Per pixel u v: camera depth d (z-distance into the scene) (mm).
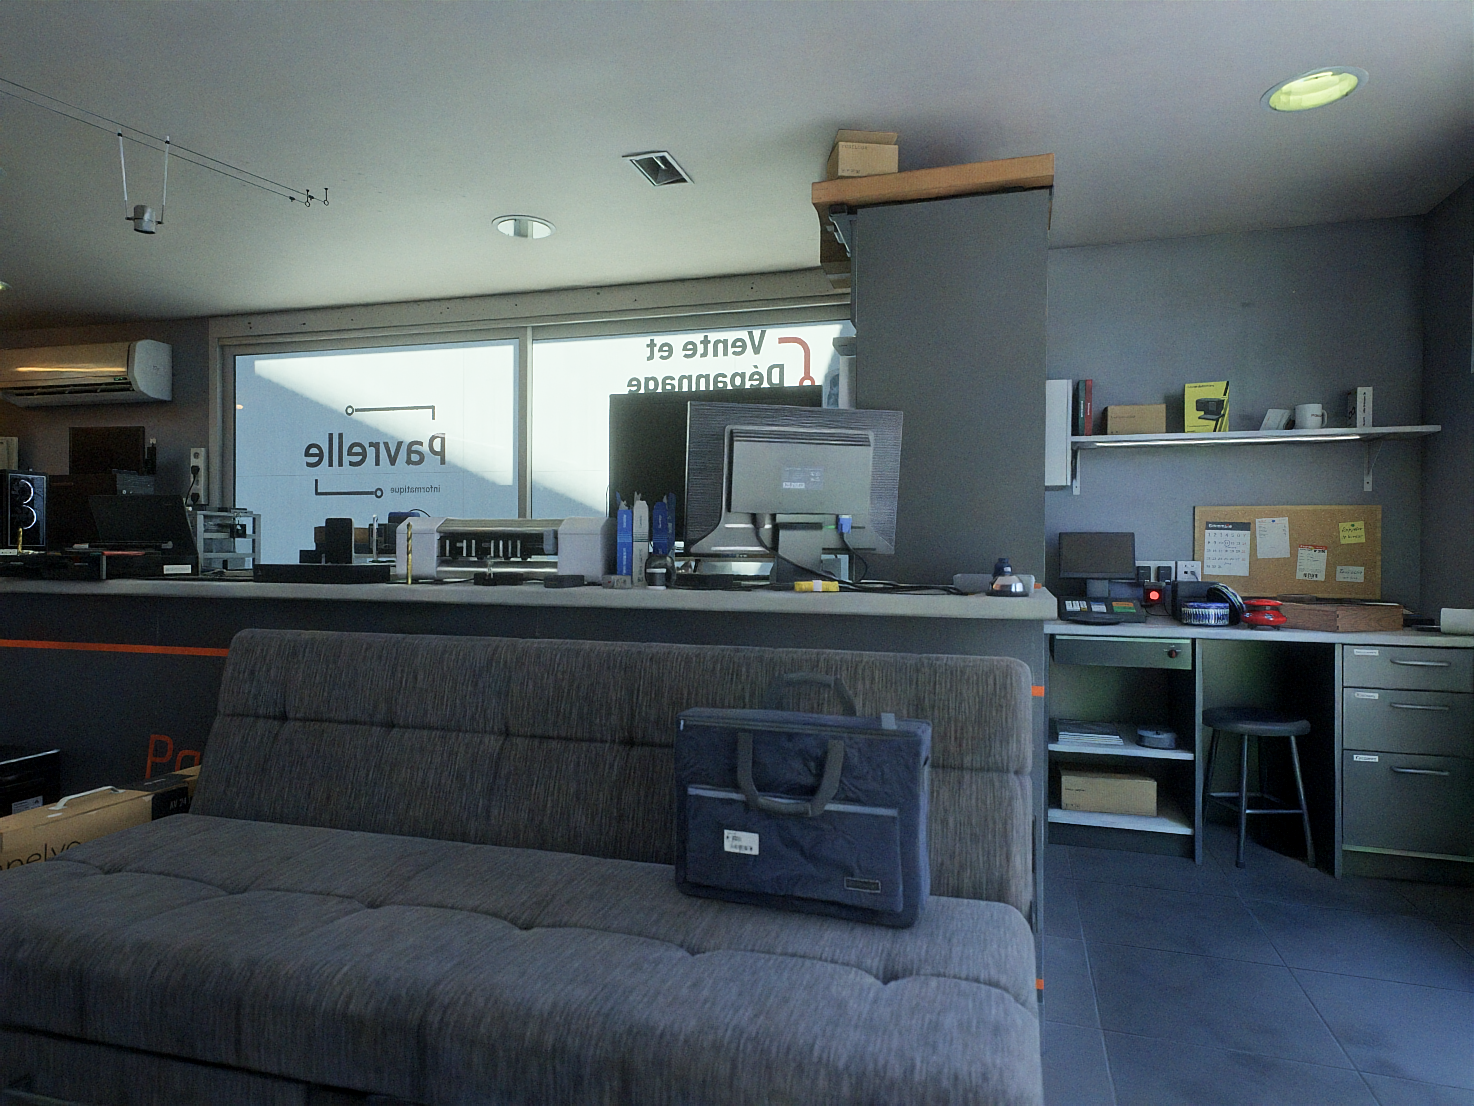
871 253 2509
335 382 4657
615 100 2465
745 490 2035
